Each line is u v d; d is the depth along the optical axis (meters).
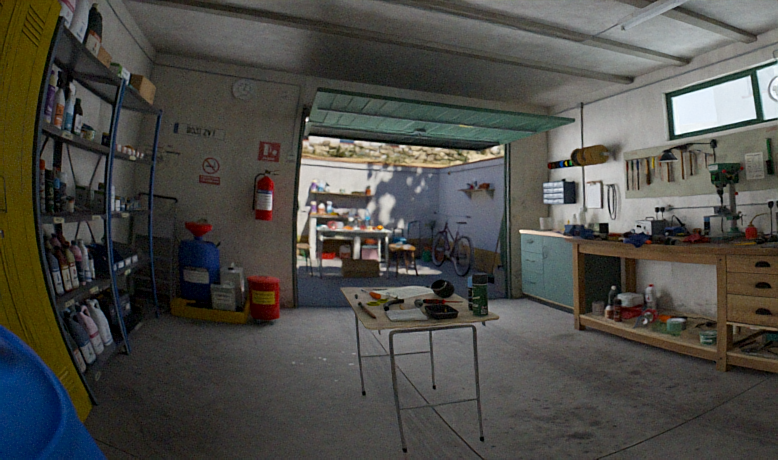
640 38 3.250
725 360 2.102
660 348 2.660
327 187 7.039
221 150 3.312
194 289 2.455
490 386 2.037
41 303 0.426
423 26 2.942
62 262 0.814
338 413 1.444
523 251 4.551
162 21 2.520
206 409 1.021
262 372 1.697
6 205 0.401
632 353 2.597
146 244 2.592
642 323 2.835
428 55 3.524
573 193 4.694
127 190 2.516
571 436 1.449
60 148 1.322
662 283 3.454
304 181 6.935
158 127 2.429
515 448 1.328
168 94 3.125
